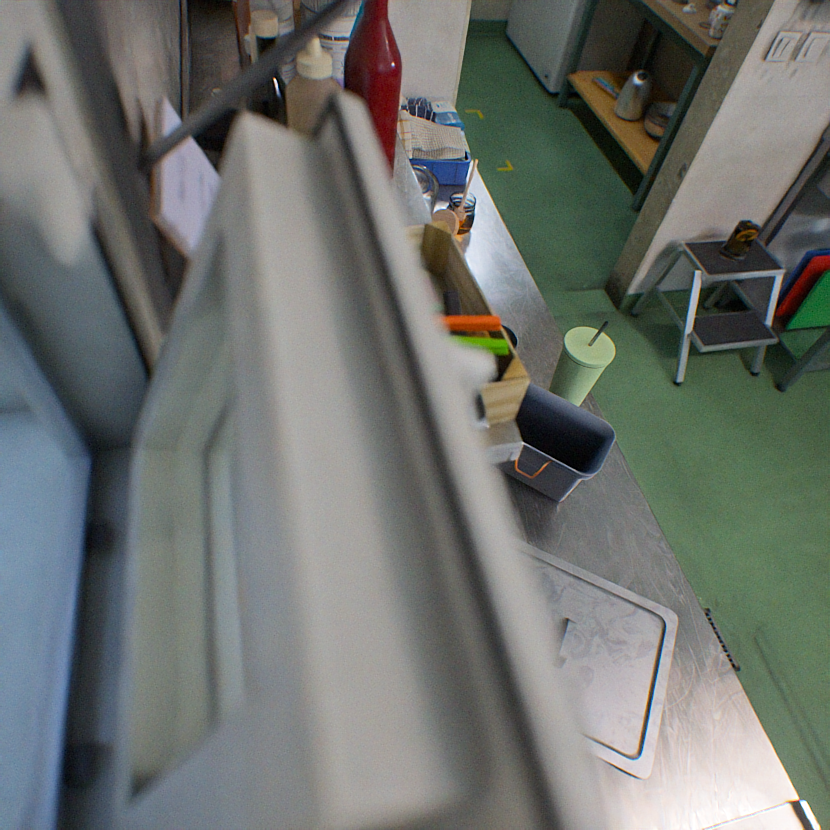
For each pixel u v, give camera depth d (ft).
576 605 3.217
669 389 8.444
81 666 1.212
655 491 7.370
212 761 0.588
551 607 3.196
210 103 1.245
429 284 2.447
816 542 7.172
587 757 0.429
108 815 1.071
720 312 9.594
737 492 7.492
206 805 0.585
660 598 3.298
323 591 0.478
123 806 0.922
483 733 0.470
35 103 0.490
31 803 0.965
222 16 3.826
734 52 6.562
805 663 6.260
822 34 6.381
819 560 7.026
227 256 0.836
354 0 1.122
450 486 0.542
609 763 2.777
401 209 2.768
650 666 3.062
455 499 0.533
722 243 8.229
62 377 1.291
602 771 2.754
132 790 0.927
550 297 9.373
